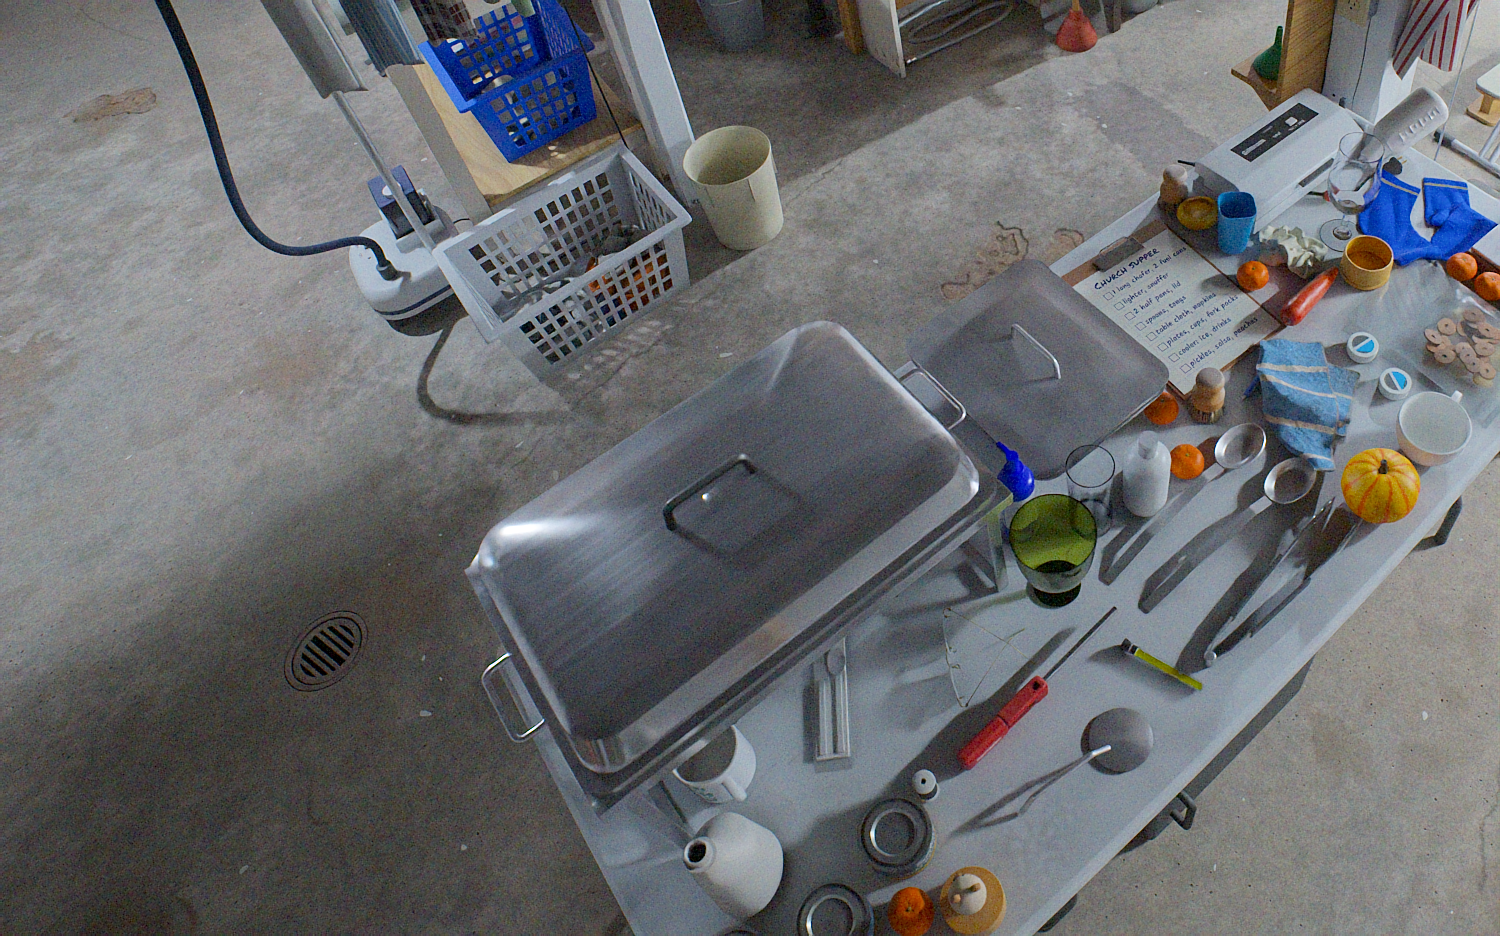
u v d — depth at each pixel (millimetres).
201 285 2795
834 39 3572
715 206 2742
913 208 2985
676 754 1022
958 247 2876
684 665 1015
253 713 1948
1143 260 1802
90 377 2560
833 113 3290
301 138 3266
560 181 2693
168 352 2619
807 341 1302
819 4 3498
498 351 2625
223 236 2939
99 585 2146
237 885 1737
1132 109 3280
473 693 1988
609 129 2890
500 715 1051
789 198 3021
